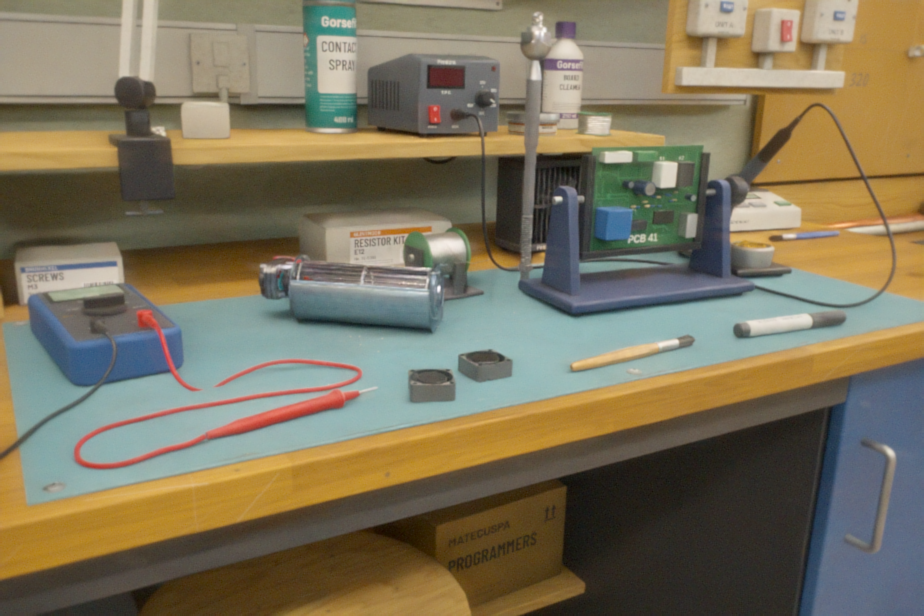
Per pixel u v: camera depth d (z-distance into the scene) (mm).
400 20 1224
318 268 792
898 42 1741
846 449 902
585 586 1337
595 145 1091
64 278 856
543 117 1070
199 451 538
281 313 837
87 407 600
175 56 1047
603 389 666
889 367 904
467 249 923
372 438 568
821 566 937
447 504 646
